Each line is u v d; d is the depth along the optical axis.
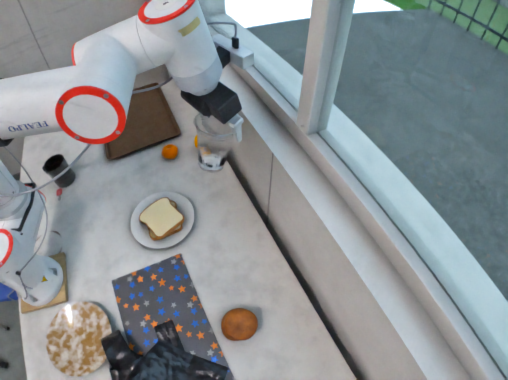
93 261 0.772
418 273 0.446
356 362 0.636
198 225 0.846
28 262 0.588
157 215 0.829
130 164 0.992
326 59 0.494
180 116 1.142
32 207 0.651
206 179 0.948
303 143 0.668
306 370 0.608
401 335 0.426
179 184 0.936
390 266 0.503
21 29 1.190
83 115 0.281
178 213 0.833
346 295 0.573
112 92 0.274
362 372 0.621
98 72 0.276
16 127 0.277
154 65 0.370
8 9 1.082
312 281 0.735
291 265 0.856
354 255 0.519
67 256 0.778
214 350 0.636
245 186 1.020
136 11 1.440
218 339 0.655
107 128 0.301
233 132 0.535
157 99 1.213
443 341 0.413
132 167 0.983
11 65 1.292
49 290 0.668
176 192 0.917
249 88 0.830
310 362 0.619
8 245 0.551
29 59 1.327
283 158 0.663
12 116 0.266
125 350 0.592
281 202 0.743
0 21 1.100
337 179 0.588
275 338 0.656
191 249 0.800
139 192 0.918
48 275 0.671
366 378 0.609
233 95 0.445
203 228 0.840
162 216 0.827
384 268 0.501
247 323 0.638
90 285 0.729
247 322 0.640
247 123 0.761
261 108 0.772
